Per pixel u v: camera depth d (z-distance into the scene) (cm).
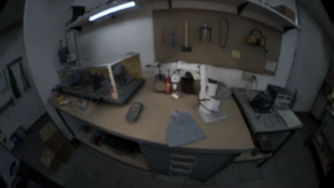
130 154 90.3
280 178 43.7
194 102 68.0
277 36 51.7
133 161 91.4
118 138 100.3
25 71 88.6
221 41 76.1
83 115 57.1
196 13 69.1
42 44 58.1
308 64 67.2
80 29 96.7
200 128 47.9
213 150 38.2
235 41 72.0
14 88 60.2
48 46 67.9
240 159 69.9
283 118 45.1
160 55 96.4
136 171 95.5
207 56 86.4
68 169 76.4
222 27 69.4
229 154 42.5
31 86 117.1
